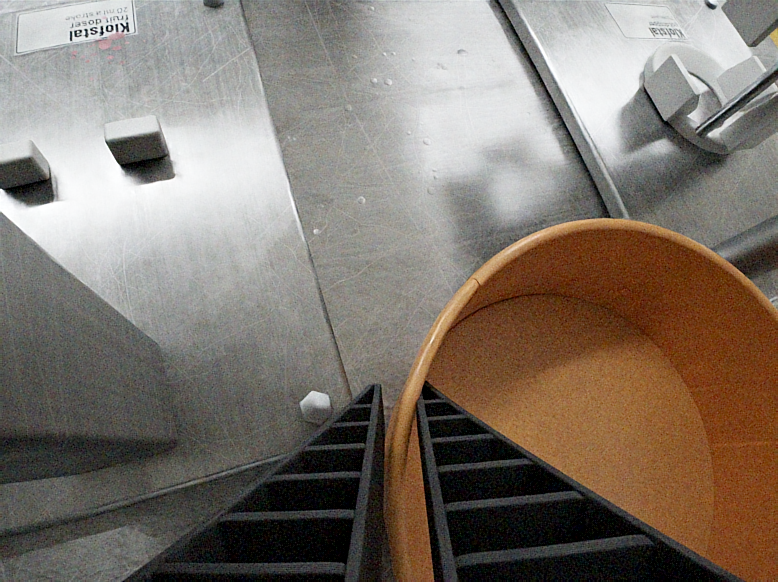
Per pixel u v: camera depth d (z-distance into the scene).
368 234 0.211
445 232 0.220
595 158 0.243
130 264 0.173
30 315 0.070
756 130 0.237
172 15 0.214
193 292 0.174
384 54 0.249
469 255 0.219
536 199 0.238
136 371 0.125
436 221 0.221
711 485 0.199
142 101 0.196
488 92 0.255
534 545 0.070
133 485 0.149
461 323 0.198
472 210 0.227
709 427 0.206
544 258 0.171
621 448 0.195
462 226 0.223
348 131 0.227
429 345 0.131
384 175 0.223
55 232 0.170
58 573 0.144
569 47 0.267
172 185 0.186
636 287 0.196
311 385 0.173
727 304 0.177
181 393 0.162
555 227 0.153
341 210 0.212
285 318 0.179
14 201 0.170
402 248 0.212
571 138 0.258
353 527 0.066
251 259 0.183
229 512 0.073
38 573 0.142
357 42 0.247
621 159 0.245
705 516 0.193
